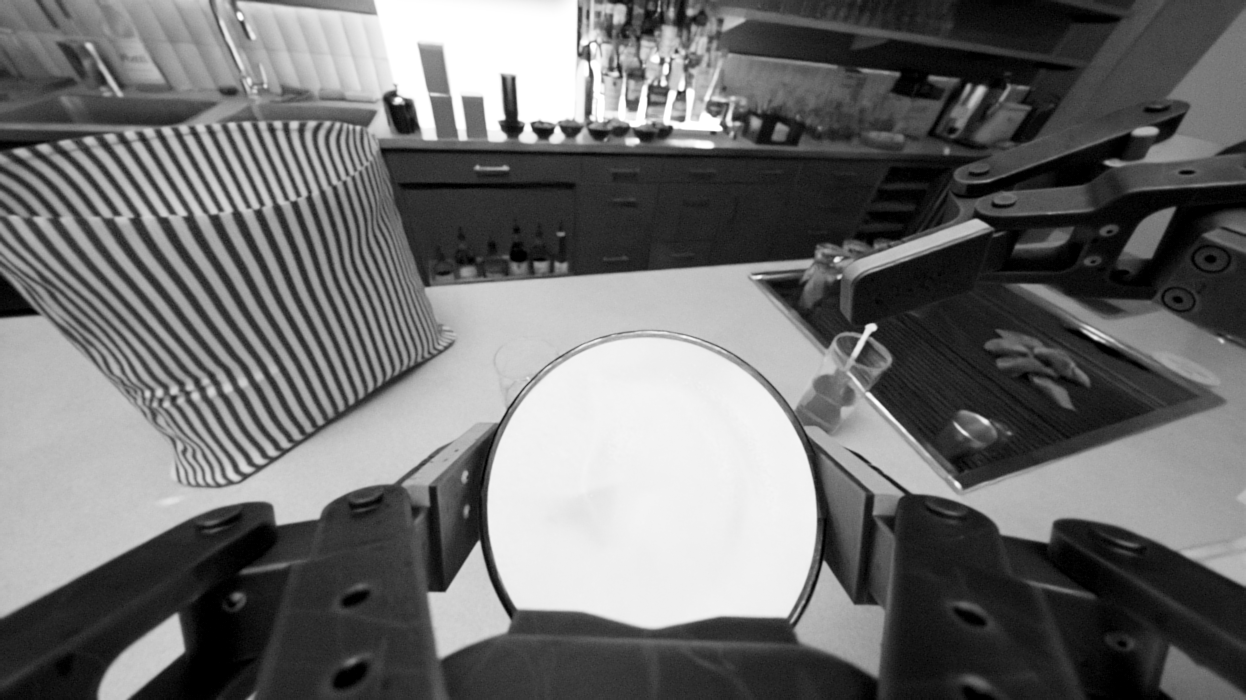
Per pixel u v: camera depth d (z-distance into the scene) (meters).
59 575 0.352
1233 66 1.487
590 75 1.596
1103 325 0.903
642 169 1.714
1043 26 2.472
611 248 1.934
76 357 0.531
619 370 0.096
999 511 0.505
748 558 0.078
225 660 0.055
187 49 1.477
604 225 1.839
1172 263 0.092
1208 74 1.541
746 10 1.701
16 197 0.309
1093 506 0.526
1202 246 0.086
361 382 0.489
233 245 0.307
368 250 0.417
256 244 0.318
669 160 1.723
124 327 0.308
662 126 1.696
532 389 0.096
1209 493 0.564
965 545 0.052
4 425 0.449
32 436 0.443
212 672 0.055
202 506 0.408
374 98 1.670
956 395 0.740
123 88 1.441
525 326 0.680
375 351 0.481
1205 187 0.085
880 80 2.397
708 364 0.097
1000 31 2.407
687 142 1.742
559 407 0.093
